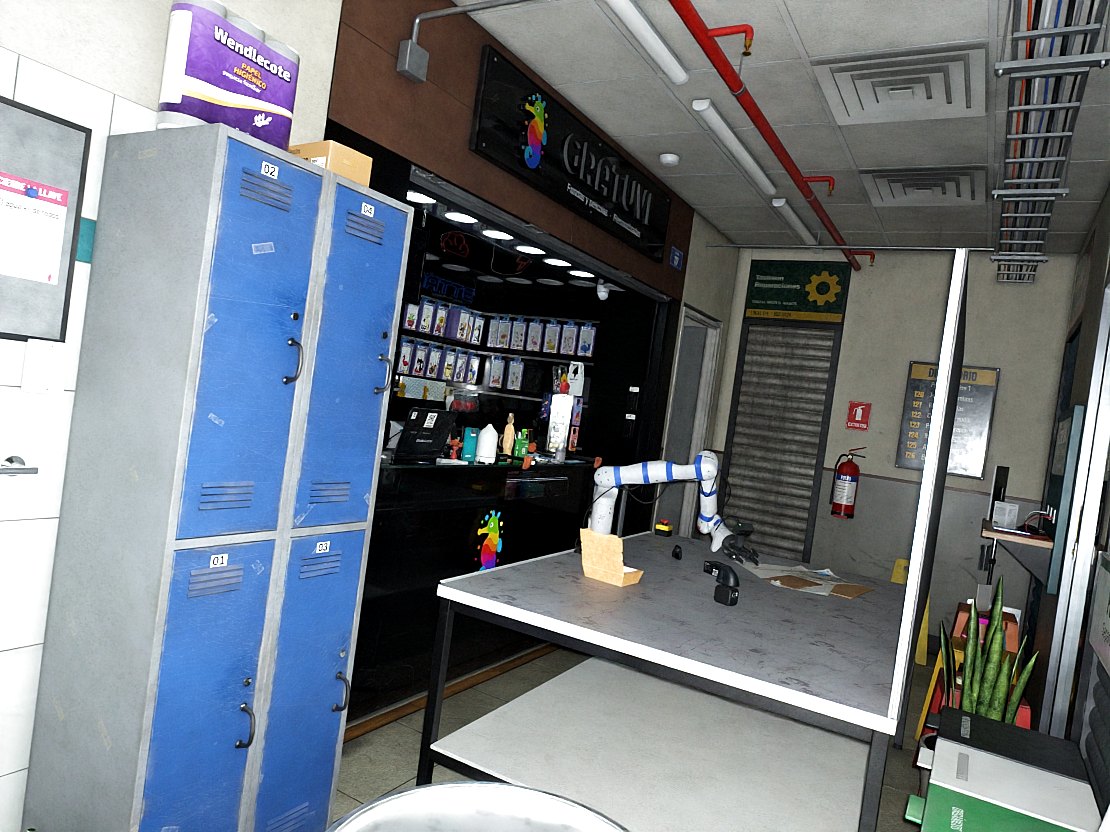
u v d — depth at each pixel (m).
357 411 1.949
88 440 1.699
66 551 1.721
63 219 1.666
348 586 2.002
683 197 4.671
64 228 1.671
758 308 5.703
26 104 1.586
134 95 1.777
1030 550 3.300
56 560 1.740
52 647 1.729
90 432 1.697
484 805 1.113
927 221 4.470
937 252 5.103
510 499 3.646
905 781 3.013
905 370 5.163
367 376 1.964
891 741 3.405
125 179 1.682
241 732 1.758
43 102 1.612
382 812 1.051
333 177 1.784
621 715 2.714
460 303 5.294
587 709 2.726
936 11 2.333
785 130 3.417
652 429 4.777
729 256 5.609
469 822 1.063
